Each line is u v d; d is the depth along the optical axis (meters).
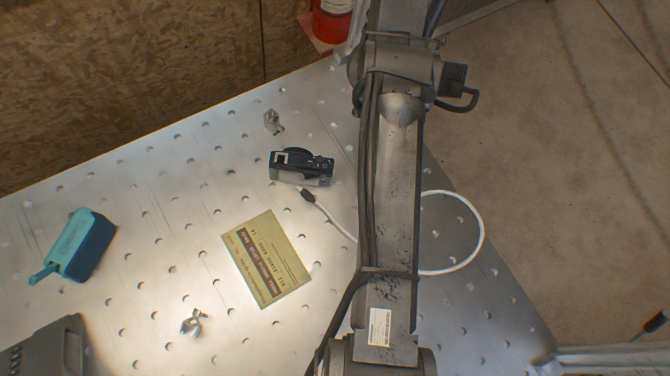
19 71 1.013
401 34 0.502
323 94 0.916
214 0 1.121
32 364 0.623
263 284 0.791
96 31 1.024
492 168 1.890
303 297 0.791
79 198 0.807
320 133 0.889
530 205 1.855
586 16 2.181
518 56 2.074
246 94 0.900
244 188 0.841
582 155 1.948
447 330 0.797
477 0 2.023
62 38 0.995
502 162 1.903
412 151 0.425
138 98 1.291
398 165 0.419
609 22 2.183
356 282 0.382
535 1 2.180
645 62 2.130
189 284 0.780
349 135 0.894
